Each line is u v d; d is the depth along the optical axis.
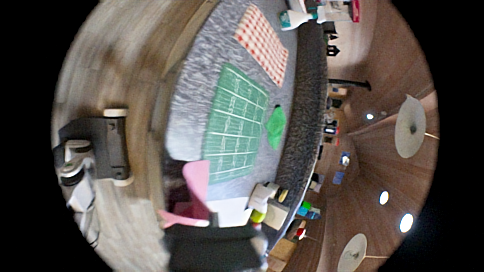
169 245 0.057
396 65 0.521
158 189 0.322
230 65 0.233
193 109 0.194
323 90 0.498
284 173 0.618
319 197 5.460
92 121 0.274
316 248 2.065
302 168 0.557
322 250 1.561
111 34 0.238
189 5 0.638
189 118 0.191
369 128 2.192
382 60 0.833
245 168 0.355
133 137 0.648
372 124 1.815
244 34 0.233
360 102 2.679
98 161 0.313
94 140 0.294
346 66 2.010
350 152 4.822
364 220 1.446
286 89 0.514
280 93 0.466
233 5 0.185
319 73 0.541
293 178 0.579
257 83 0.322
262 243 0.082
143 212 0.676
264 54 0.319
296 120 0.616
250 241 0.077
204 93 0.205
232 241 0.075
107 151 0.375
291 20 0.328
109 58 0.326
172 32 0.668
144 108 0.696
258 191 0.431
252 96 0.315
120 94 0.502
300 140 0.589
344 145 5.092
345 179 4.677
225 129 0.261
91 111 0.306
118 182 0.424
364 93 2.178
